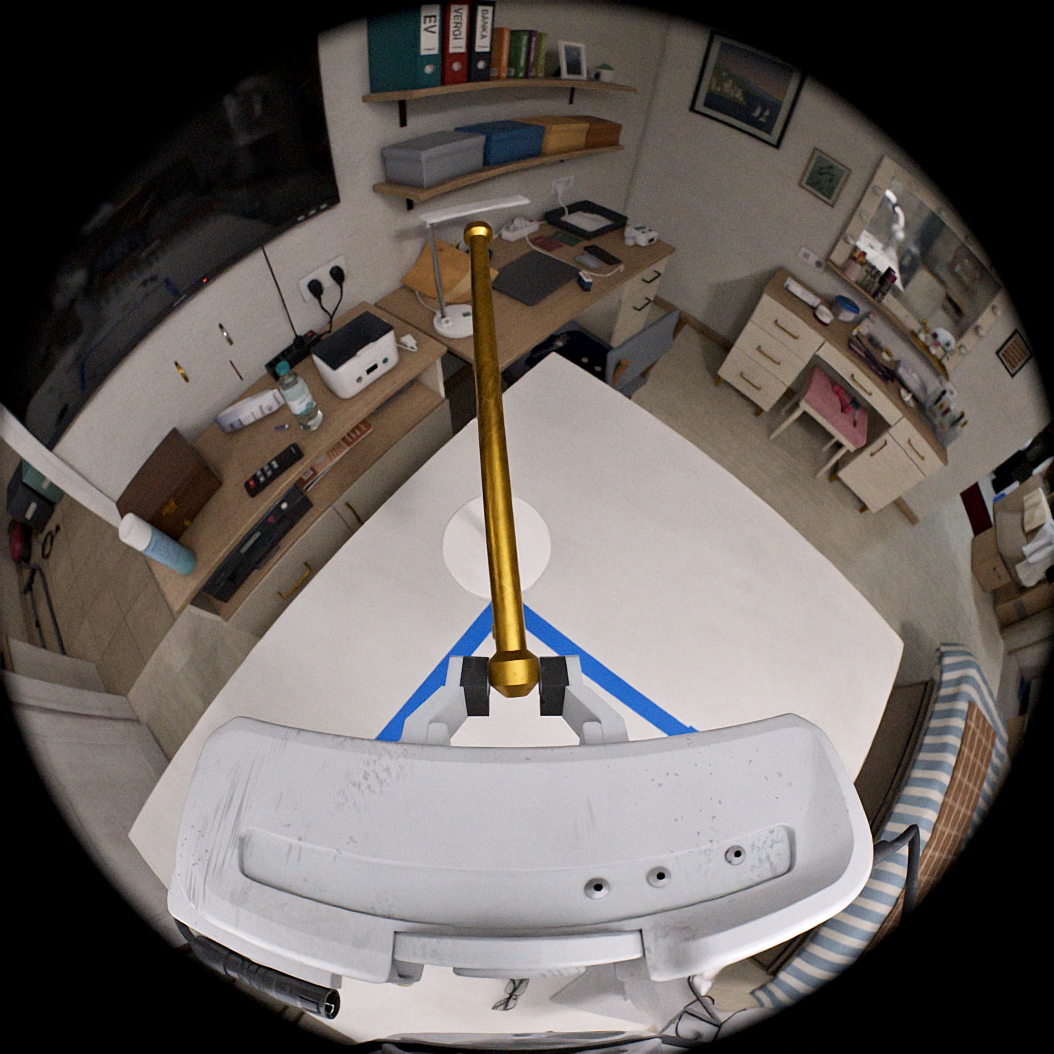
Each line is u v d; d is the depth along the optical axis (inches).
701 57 29.23
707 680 28.66
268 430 36.13
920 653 63.44
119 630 53.54
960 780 27.29
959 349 38.88
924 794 30.12
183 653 54.64
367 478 45.92
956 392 46.20
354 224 34.95
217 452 34.89
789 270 61.60
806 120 29.62
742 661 29.31
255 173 19.26
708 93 37.00
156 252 17.09
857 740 26.59
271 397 35.17
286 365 28.80
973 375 39.88
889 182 27.29
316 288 36.84
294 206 25.58
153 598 57.33
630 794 3.49
